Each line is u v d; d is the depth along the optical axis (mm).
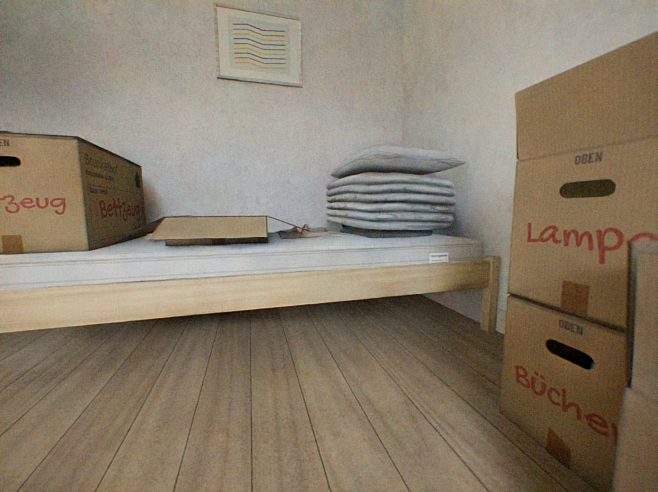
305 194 1903
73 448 660
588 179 543
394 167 1221
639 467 329
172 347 1149
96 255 892
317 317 1465
